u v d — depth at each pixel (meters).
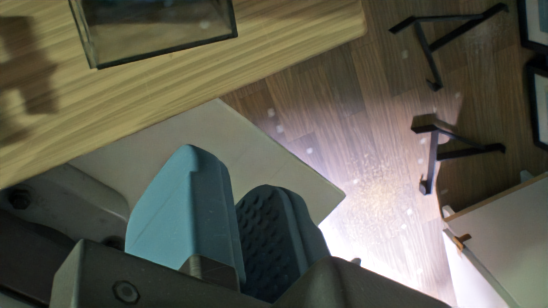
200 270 0.115
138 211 0.165
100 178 0.583
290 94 1.293
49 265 0.489
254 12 0.397
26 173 0.408
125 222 0.562
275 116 1.309
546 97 1.414
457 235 1.443
